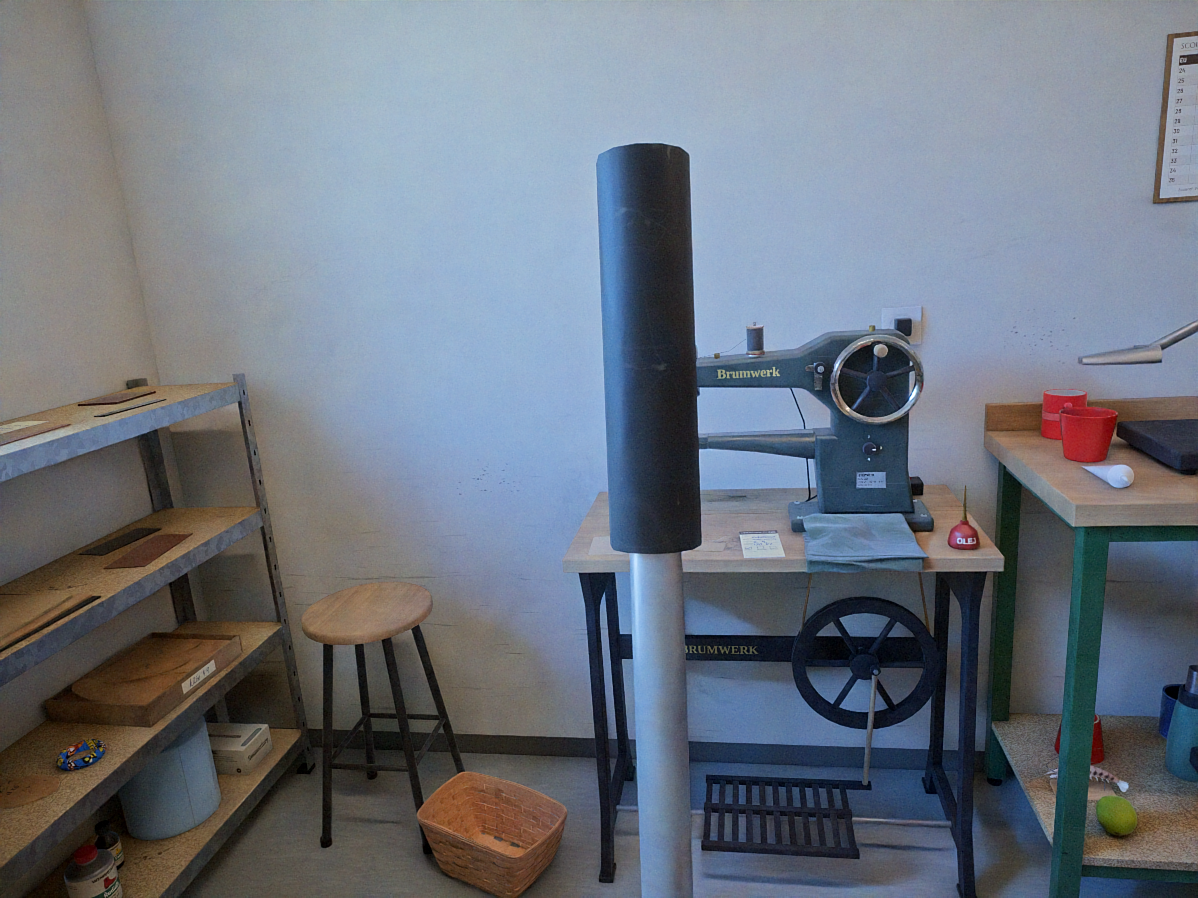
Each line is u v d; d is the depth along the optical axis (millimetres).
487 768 2231
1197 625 1892
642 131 1818
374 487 2147
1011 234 1750
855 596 2008
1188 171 1661
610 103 1814
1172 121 1644
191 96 1964
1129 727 1909
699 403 1951
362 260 1997
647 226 201
